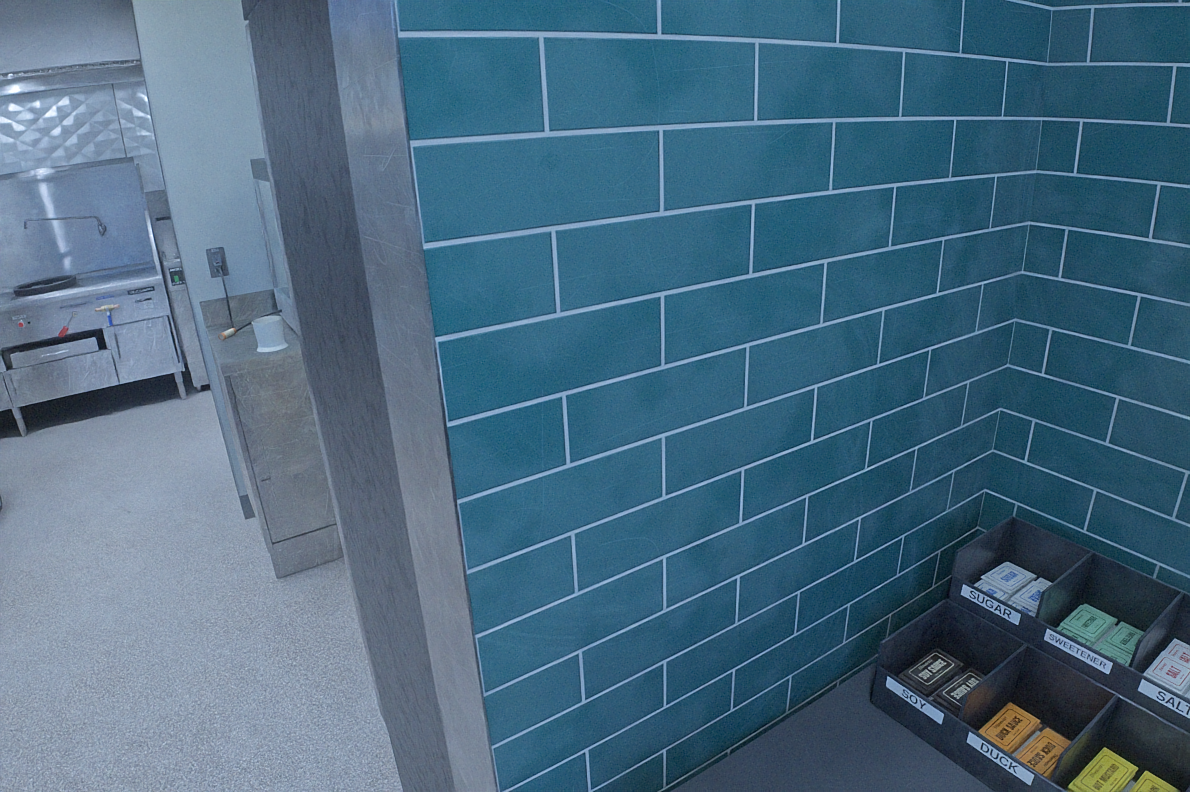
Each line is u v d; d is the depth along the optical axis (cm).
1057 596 82.2
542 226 51.0
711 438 67.0
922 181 72.8
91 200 457.7
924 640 90.7
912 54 66.4
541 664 63.9
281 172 104.3
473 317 50.2
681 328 60.9
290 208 104.1
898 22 64.2
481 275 49.6
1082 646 75.7
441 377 50.3
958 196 77.0
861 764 79.4
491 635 59.8
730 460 69.4
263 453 246.7
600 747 72.0
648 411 61.7
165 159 251.9
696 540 70.2
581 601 64.2
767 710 87.3
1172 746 67.6
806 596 84.0
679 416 63.9
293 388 244.4
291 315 250.6
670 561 69.1
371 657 147.2
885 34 63.7
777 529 76.8
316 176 84.0
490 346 51.6
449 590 61.2
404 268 50.2
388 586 107.4
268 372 237.6
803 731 84.7
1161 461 79.5
